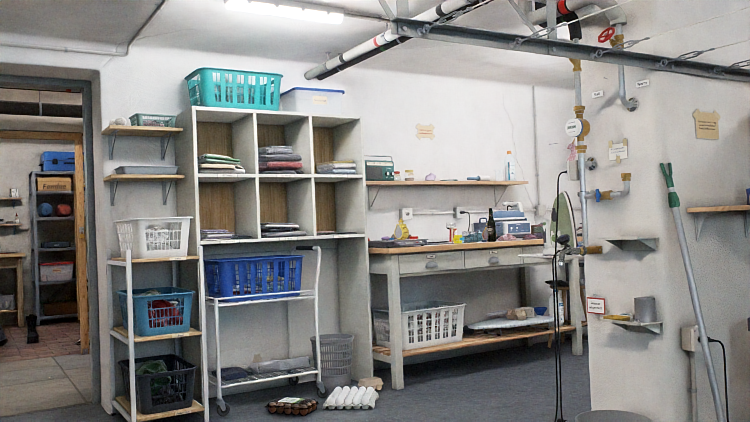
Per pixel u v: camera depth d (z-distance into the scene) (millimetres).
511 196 5525
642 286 2566
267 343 4391
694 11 2661
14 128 5742
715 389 2355
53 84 4080
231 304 3788
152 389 3622
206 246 4182
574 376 4353
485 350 5318
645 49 2536
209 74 3869
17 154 8459
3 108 5263
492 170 5430
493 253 4627
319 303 4594
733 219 2733
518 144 5586
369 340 4319
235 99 3958
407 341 4363
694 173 2612
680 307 2538
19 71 3889
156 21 3582
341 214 4600
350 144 4469
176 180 4106
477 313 5292
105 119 3933
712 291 2639
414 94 5069
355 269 4452
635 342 2598
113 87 3962
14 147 8445
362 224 4359
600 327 2742
